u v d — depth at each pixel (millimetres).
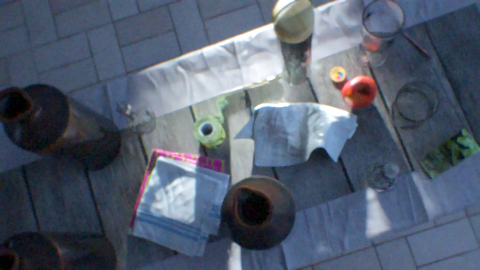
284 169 836
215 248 823
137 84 881
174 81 879
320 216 818
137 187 851
